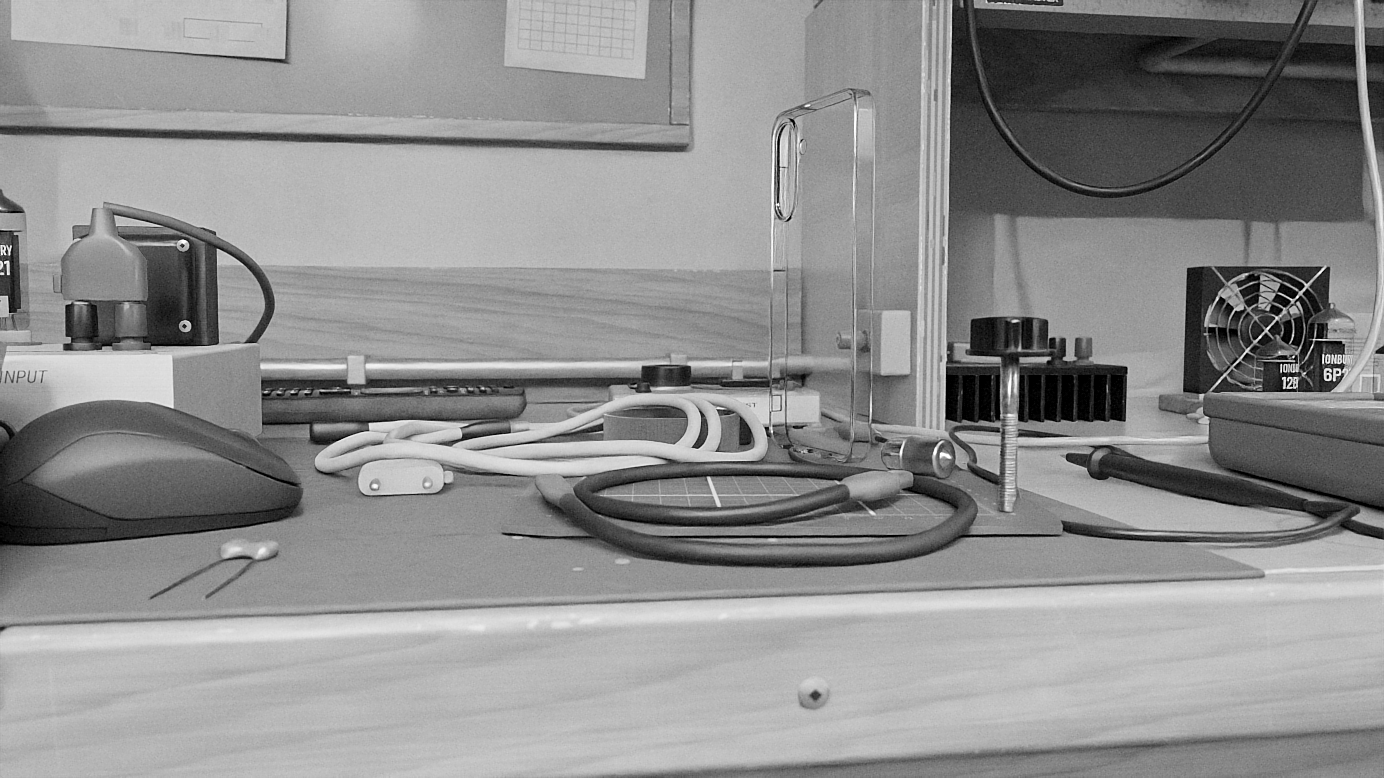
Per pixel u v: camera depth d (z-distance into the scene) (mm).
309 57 865
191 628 250
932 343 670
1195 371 796
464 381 879
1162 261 1002
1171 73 938
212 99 856
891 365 675
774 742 271
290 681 252
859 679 274
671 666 266
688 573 293
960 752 280
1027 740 282
